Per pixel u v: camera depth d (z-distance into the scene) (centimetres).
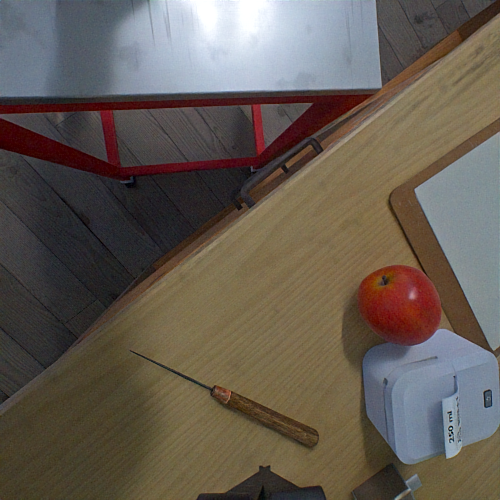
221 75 27.7
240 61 28.1
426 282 22.3
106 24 25.3
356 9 30.4
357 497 28.1
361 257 27.4
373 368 26.3
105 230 102.1
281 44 28.8
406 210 27.8
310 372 27.0
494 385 25.5
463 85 28.7
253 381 25.8
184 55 26.9
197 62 27.2
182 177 106.8
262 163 88.5
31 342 99.3
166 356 23.9
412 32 123.9
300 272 26.1
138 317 23.2
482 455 32.4
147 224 105.2
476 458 32.3
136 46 25.9
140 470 24.1
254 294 25.3
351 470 28.7
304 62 29.5
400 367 24.5
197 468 25.2
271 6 28.4
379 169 27.2
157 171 85.8
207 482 25.5
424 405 23.9
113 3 25.3
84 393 22.7
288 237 25.6
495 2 97.9
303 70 29.5
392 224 27.9
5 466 21.8
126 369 23.3
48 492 22.6
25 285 97.8
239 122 110.1
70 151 53.4
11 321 97.6
